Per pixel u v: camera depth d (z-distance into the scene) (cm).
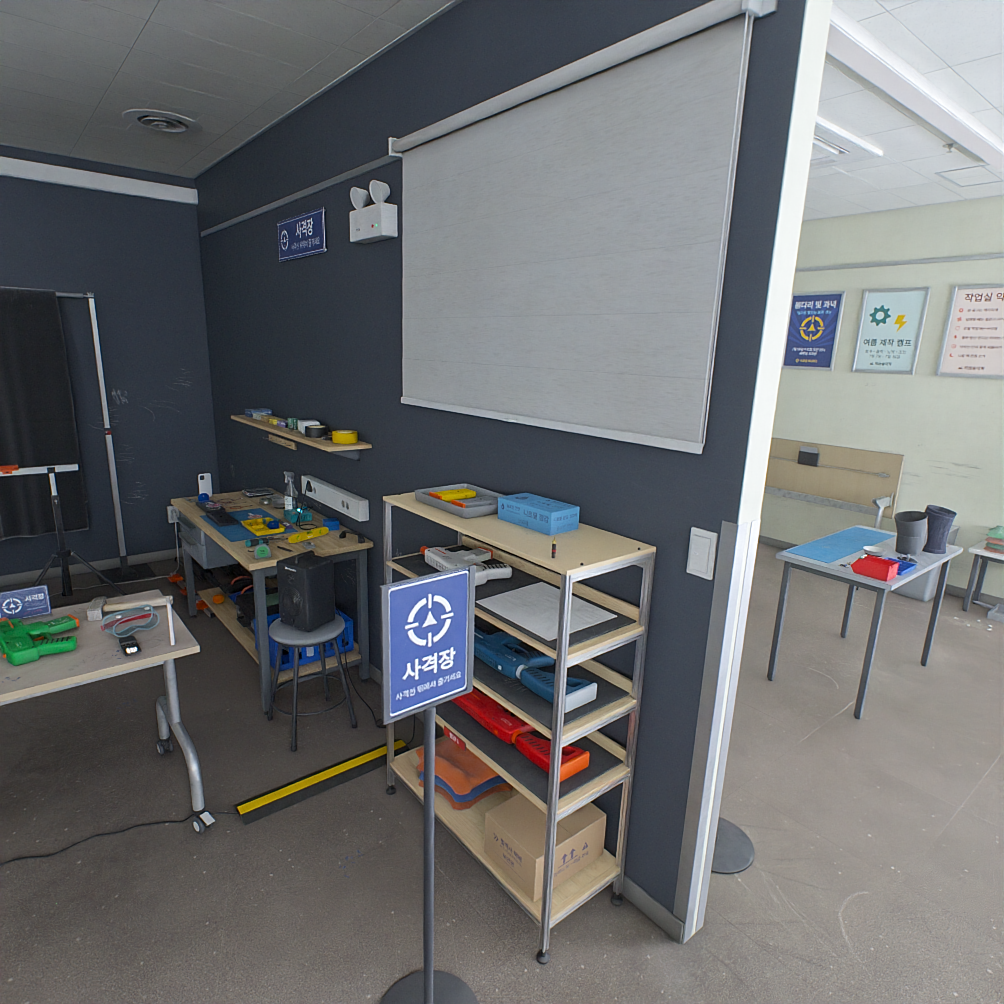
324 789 246.7
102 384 426.3
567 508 182.2
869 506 486.9
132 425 461.2
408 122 239.5
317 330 326.7
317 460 349.3
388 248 262.6
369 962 178.9
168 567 478.2
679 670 175.0
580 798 174.9
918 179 393.0
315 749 271.3
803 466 534.5
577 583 195.9
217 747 270.4
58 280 416.2
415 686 136.4
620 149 165.2
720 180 144.9
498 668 192.0
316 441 299.1
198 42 242.9
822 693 330.7
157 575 461.5
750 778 262.3
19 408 398.3
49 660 194.7
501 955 182.3
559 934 189.5
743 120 140.5
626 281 169.0
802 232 526.0
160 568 475.6
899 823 239.7
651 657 182.1
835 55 225.1
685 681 173.9
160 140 366.8
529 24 185.7
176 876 205.2
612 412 178.6
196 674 328.2
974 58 234.4
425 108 230.1
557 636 156.7
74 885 200.6
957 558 471.6
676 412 162.1
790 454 541.5
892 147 335.6
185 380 477.0
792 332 542.7
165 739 261.0
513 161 196.5
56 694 305.8
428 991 159.3
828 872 215.7
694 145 148.9
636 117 160.3
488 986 173.4
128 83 285.0
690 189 151.1
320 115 292.8
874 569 291.7
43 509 419.4
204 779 250.6
